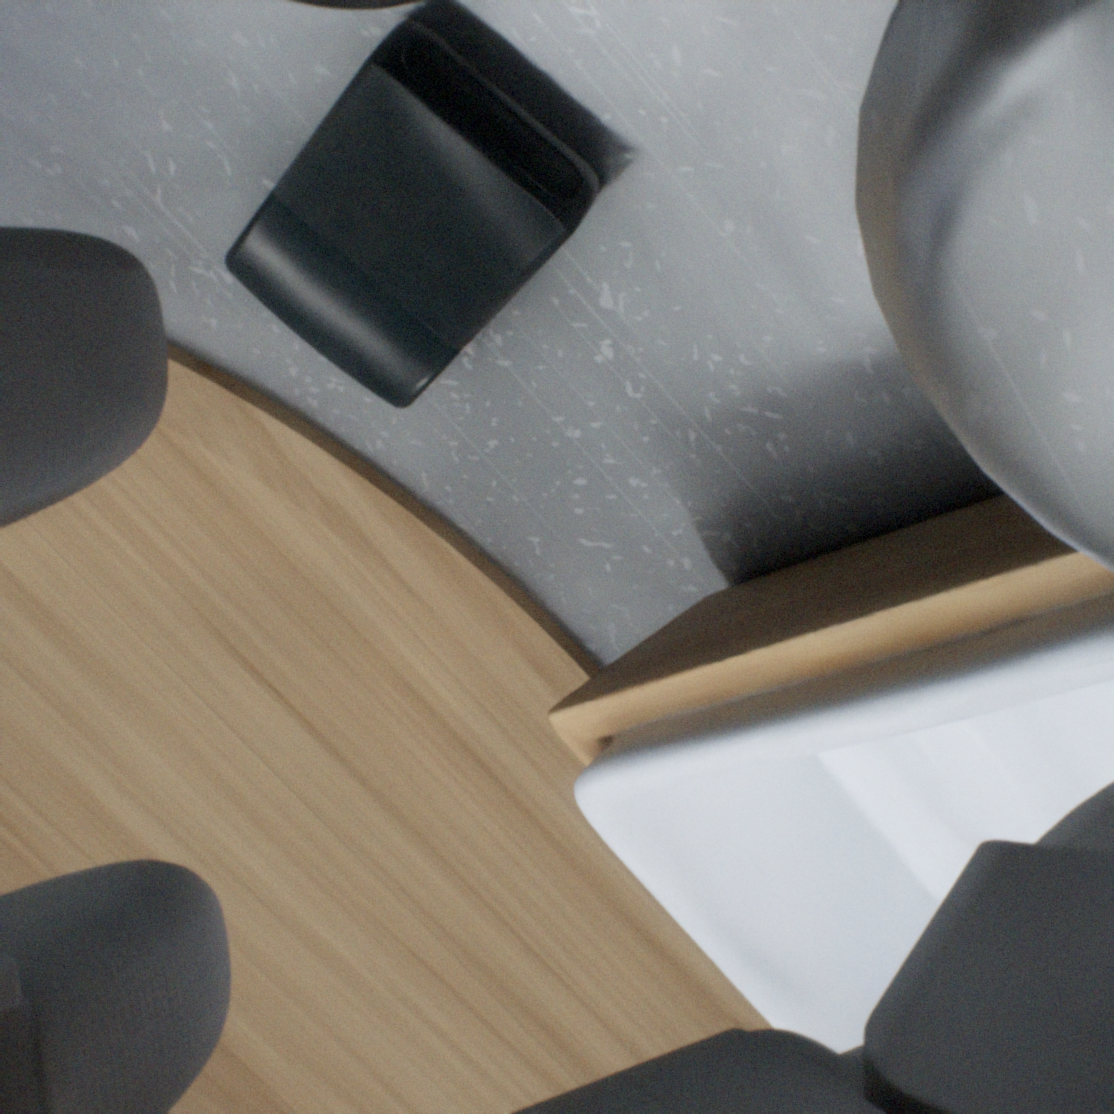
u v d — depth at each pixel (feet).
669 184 0.964
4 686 1.489
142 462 1.233
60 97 1.096
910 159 0.492
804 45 0.883
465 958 1.489
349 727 1.339
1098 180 0.463
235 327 1.162
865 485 1.041
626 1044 1.474
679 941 1.351
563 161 0.969
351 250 1.022
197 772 1.462
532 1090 1.587
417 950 1.511
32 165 1.142
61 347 0.536
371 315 1.048
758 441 1.052
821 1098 0.274
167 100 1.064
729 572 1.127
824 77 0.890
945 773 1.048
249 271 1.064
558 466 1.127
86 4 1.043
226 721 1.397
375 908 1.493
